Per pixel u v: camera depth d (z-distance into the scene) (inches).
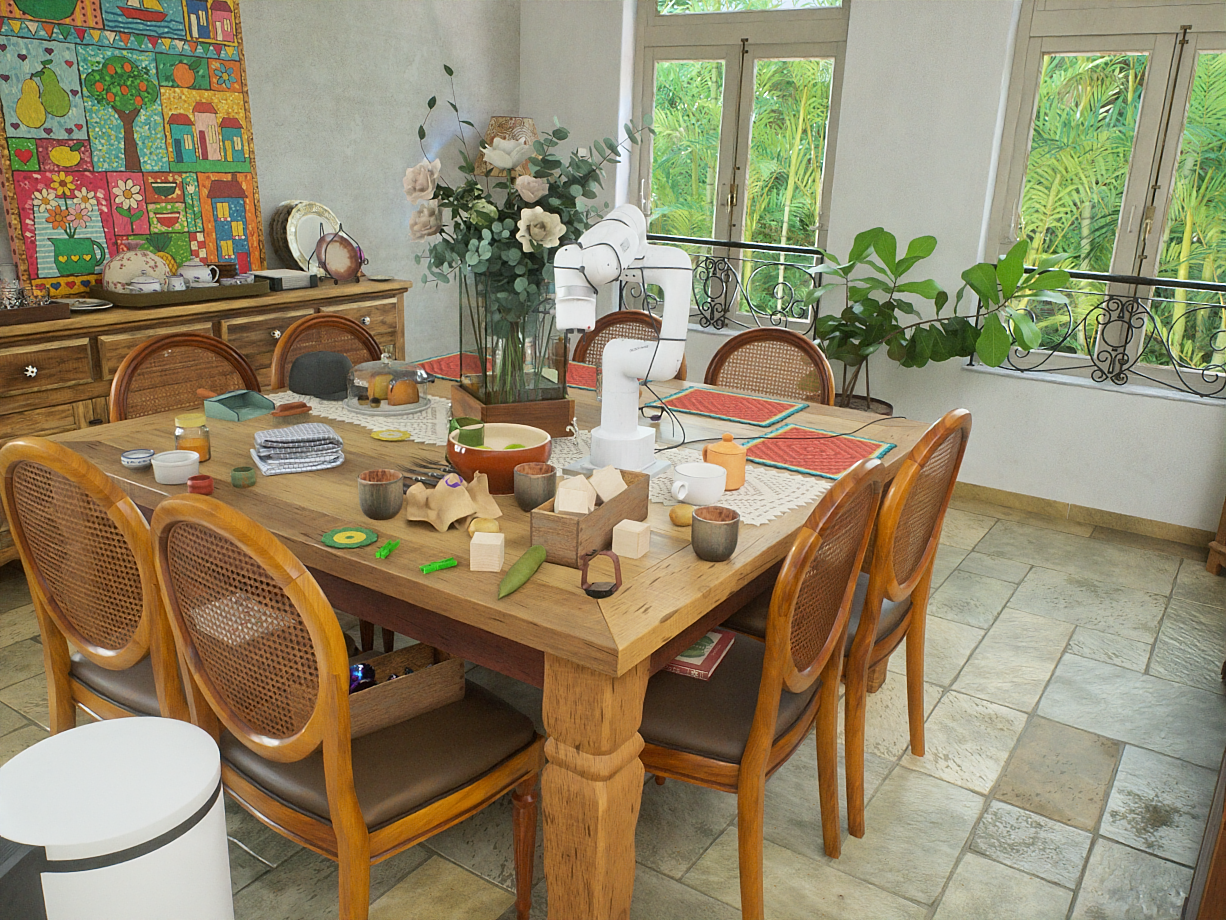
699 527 68.52
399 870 83.18
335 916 77.97
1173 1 153.45
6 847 50.25
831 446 98.19
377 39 181.58
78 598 72.34
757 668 80.45
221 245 158.26
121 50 141.11
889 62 172.96
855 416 110.60
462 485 75.88
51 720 79.94
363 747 67.85
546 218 85.77
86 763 56.10
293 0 165.48
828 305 188.92
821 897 82.00
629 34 201.96
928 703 112.17
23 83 130.97
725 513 70.76
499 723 71.81
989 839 89.86
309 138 173.40
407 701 70.86
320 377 109.27
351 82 178.58
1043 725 108.63
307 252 169.46
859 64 175.82
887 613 92.43
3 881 48.91
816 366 119.72
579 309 74.22
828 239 186.07
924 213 175.43
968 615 134.60
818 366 119.64
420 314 204.36
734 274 199.42
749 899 72.26
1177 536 164.39
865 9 173.18
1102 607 138.68
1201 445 159.87
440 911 78.90
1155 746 105.46
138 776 55.19
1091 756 103.23
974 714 110.30
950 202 172.62
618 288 216.63
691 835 88.87
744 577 69.72
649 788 95.24
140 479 81.48
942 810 93.65
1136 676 120.03
